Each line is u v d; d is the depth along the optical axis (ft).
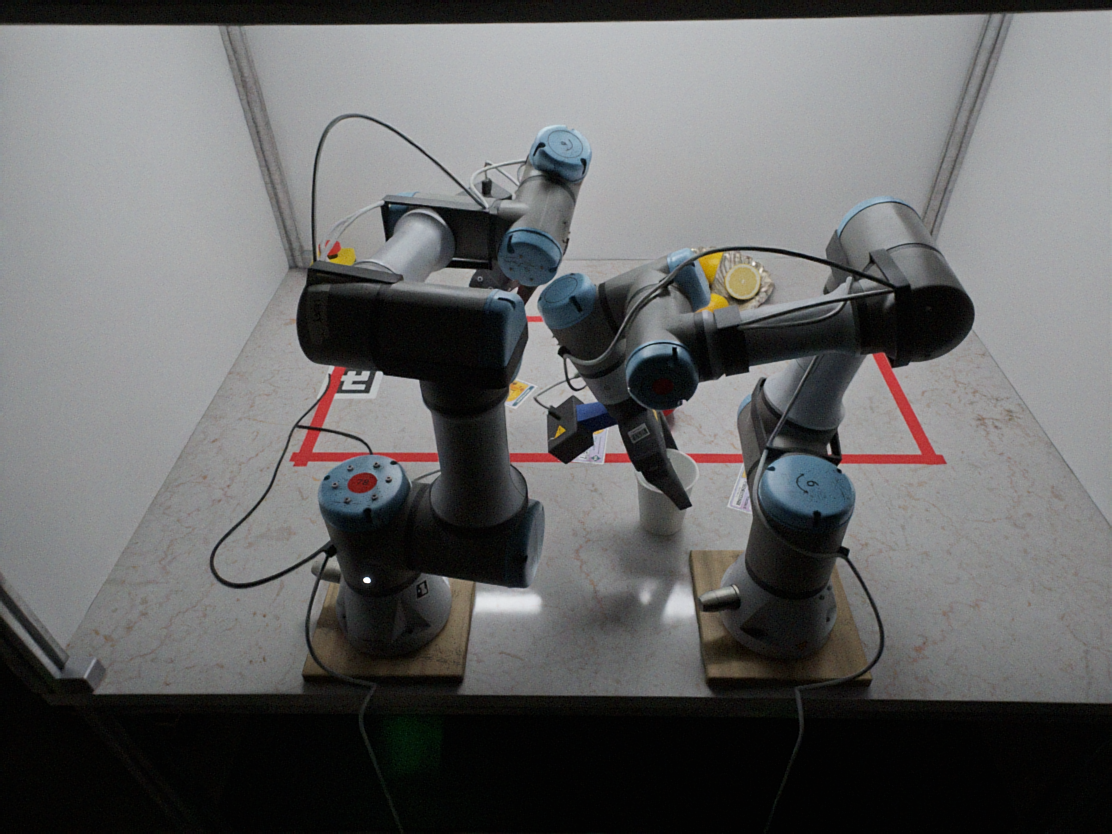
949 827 3.795
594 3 1.227
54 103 2.782
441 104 4.345
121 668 2.765
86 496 2.945
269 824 3.855
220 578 3.043
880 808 3.865
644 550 3.132
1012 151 3.915
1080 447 3.380
